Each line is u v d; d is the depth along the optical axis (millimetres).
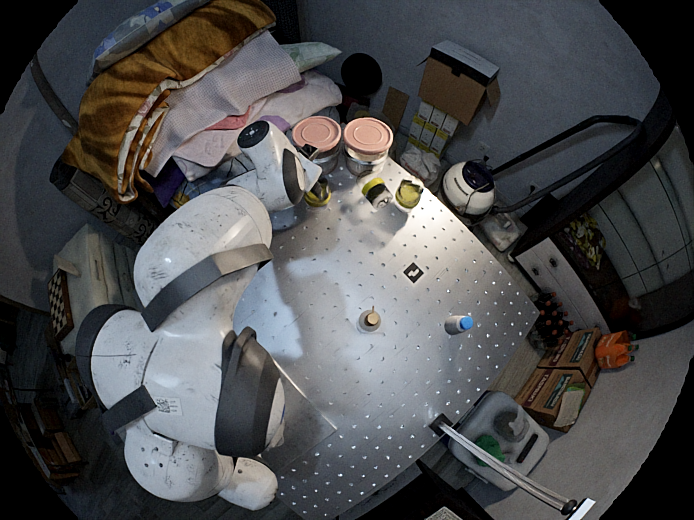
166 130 815
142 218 1372
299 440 658
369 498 1046
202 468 172
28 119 433
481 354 739
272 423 178
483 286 807
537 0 452
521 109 1072
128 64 544
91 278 1016
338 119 1481
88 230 1120
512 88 1009
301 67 1005
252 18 767
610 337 887
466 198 1220
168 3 486
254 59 907
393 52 1318
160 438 156
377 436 672
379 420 688
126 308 198
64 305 895
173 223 186
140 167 773
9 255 649
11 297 715
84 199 884
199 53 724
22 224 720
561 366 1113
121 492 993
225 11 706
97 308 175
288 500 596
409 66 1348
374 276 823
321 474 632
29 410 792
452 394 704
